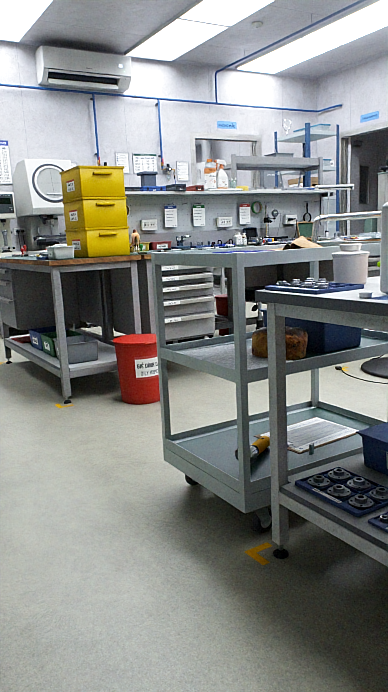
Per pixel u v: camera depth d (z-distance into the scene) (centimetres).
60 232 637.1
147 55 643.7
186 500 198.8
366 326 121.2
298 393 321.3
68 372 321.3
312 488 151.1
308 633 131.1
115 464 233.4
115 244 326.4
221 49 646.5
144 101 665.0
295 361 167.1
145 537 175.8
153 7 519.5
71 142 629.0
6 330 434.8
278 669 120.9
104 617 140.0
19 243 616.3
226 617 137.8
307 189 463.2
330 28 587.8
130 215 403.2
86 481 218.5
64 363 319.3
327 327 184.8
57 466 234.4
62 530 182.7
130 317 376.5
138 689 117.5
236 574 154.7
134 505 197.1
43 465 236.3
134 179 672.6
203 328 362.9
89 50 623.9
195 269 353.6
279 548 162.3
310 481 155.4
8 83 588.0
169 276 345.0
